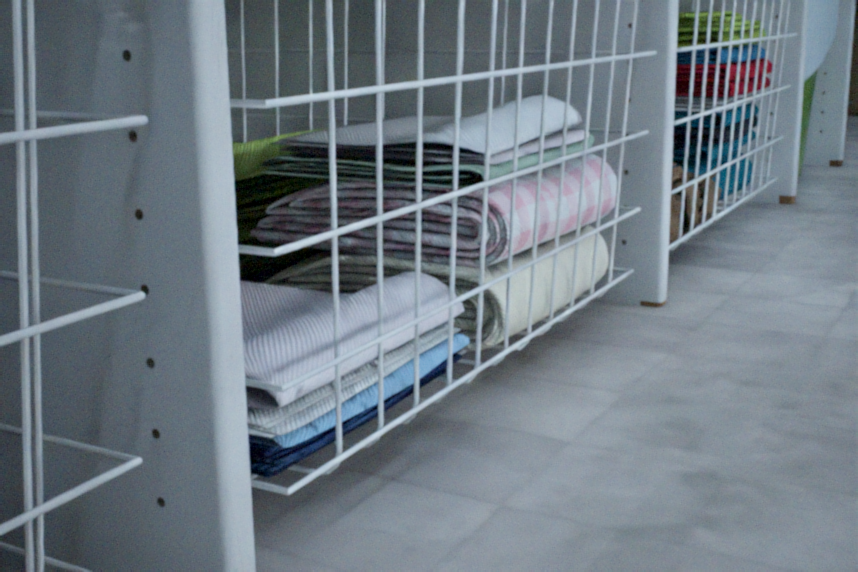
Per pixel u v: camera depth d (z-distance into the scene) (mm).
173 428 466
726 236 1296
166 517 480
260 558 548
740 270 1129
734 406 747
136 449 480
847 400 755
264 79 1153
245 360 575
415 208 592
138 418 475
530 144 824
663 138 958
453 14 1030
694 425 708
